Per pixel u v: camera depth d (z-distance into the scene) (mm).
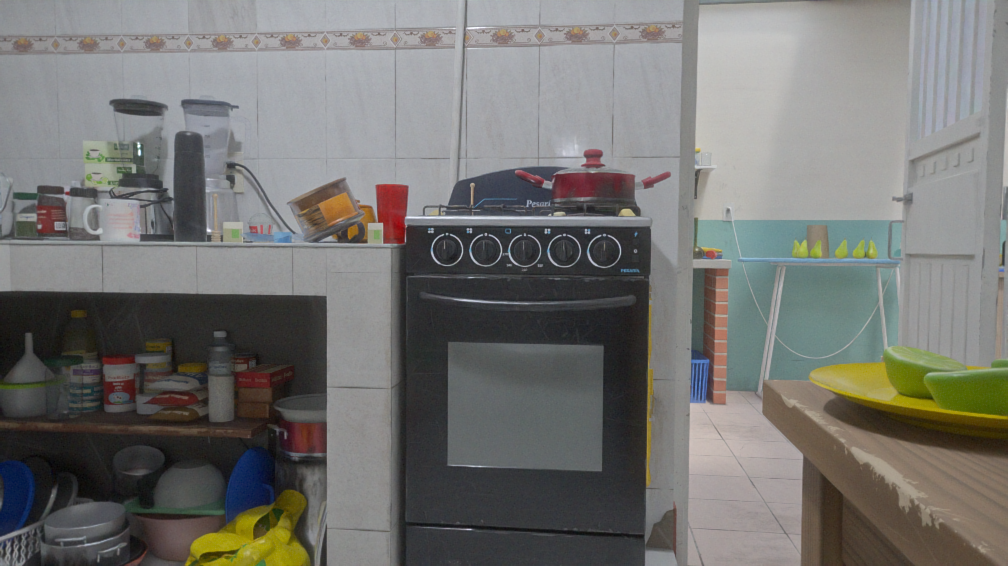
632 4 2018
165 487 2127
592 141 2048
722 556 2261
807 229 4643
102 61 2200
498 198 2024
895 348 457
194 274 1637
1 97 2242
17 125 2240
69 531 1785
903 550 296
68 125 2222
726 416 4139
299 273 1609
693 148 2084
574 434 1674
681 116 2075
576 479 1602
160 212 2045
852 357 4801
